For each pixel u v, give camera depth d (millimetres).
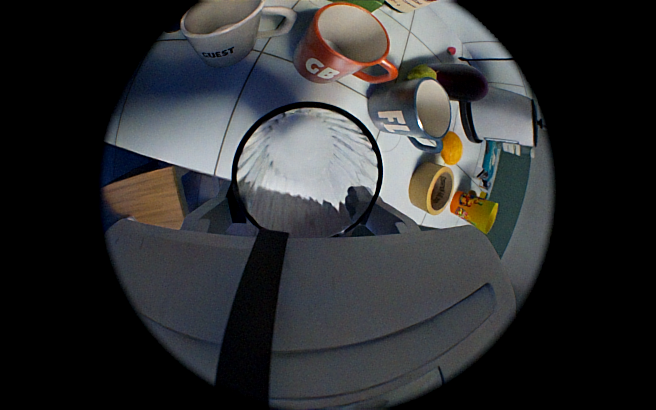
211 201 77
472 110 304
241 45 126
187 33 67
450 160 323
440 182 339
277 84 197
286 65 192
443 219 417
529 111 151
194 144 180
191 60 139
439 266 57
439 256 61
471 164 413
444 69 213
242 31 99
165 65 121
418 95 223
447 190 323
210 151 191
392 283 50
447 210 413
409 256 60
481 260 60
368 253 59
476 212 331
